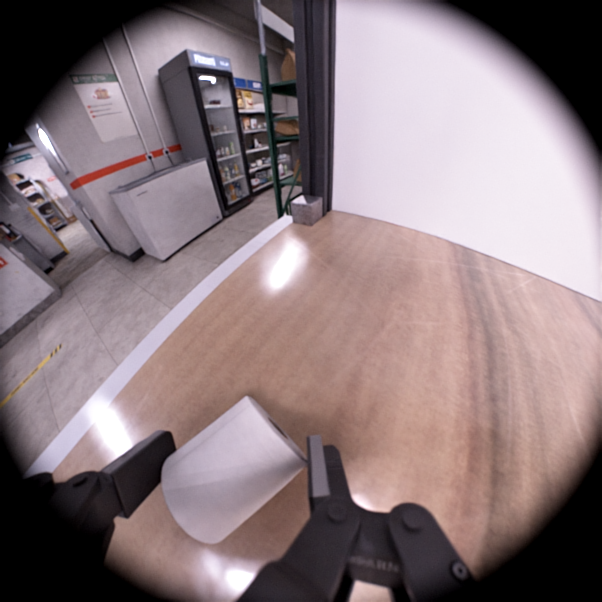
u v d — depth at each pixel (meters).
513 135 0.121
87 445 0.087
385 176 0.237
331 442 0.100
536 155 0.119
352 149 0.230
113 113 1.063
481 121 0.130
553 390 0.095
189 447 0.067
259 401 0.120
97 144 1.081
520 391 0.101
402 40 0.111
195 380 0.129
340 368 0.134
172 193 1.558
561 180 0.117
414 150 0.192
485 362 0.122
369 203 0.280
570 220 0.131
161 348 0.148
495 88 0.103
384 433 0.101
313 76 0.152
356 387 0.124
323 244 0.243
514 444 0.079
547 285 0.178
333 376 0.130
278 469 0.063
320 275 0.202
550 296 0.164
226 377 0.132
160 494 0.075
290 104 3.039
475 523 0.057
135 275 1.693
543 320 0.141
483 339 0.137
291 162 4.047
